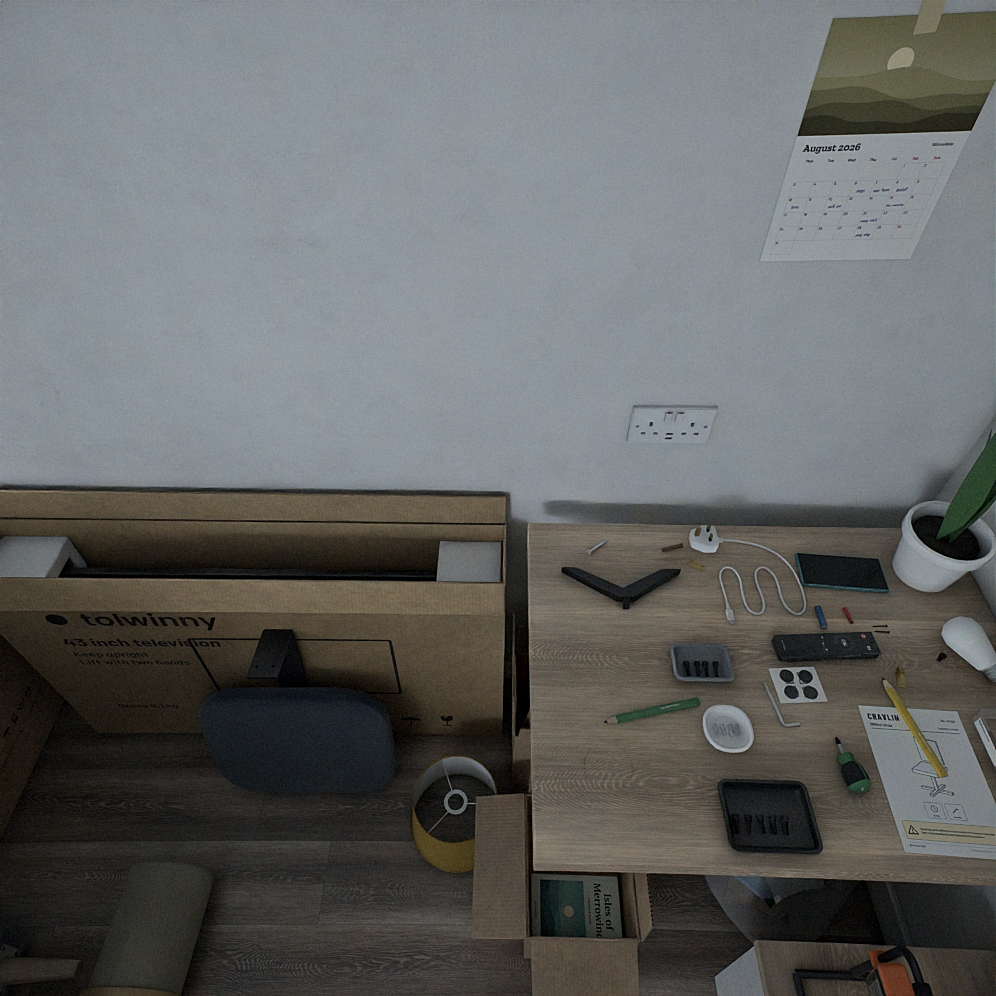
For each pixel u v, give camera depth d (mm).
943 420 1280
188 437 1333
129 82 889
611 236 1025
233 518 1463
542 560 1333
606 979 1390
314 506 1436
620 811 1039
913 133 921
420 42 850
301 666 1564
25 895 1644
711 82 879
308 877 1662
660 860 998
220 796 1780
